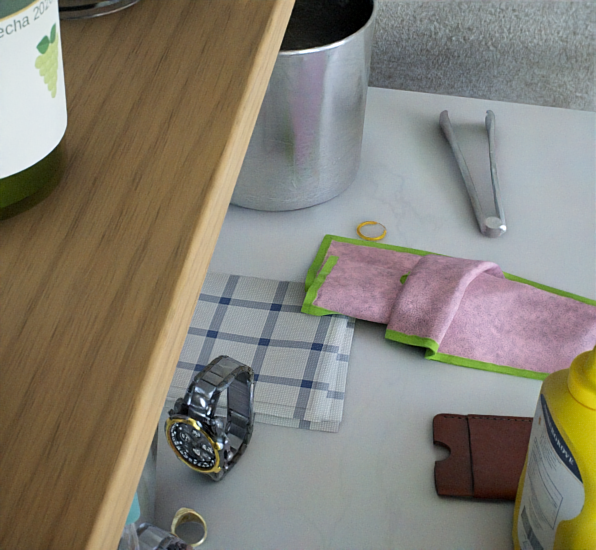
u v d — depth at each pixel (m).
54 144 0.516
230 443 0.986
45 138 0.508
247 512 0.947
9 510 0.414
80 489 0.421
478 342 1.070
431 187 1.234
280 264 1.147
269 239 1.172
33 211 0.523
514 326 1.080
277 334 1.074
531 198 1.226
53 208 0.525
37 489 0.420
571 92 1.488
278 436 1.001
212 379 0.919
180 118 0.573
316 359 1.051
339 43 1.107
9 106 0.486
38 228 0.516
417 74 1.504
